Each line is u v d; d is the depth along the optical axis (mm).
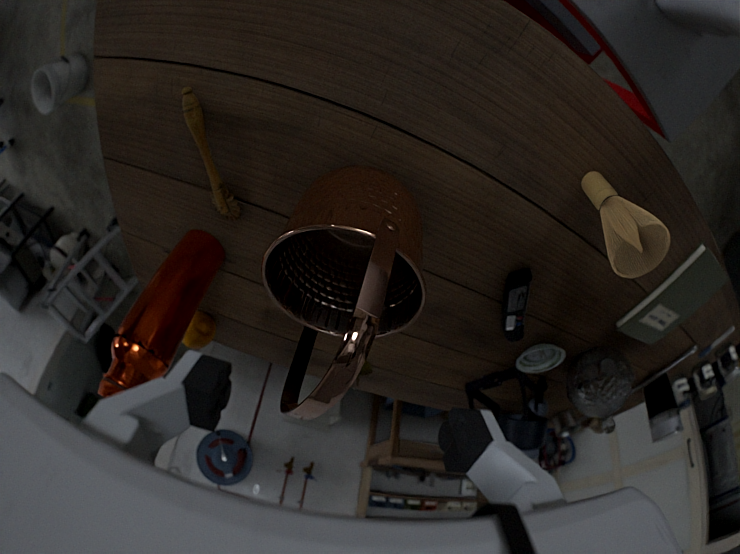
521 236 313
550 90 188
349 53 195
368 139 256
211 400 70
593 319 402
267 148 272
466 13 156
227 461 1502
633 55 225
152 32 165
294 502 1676
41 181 1270
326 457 1954
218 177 293
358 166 254
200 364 77
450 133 240
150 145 270
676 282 288
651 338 394
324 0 160
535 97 196
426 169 272
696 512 810
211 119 248
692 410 1332
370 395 2384
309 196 237
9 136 885
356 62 201
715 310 324
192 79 212
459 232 324
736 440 1095
